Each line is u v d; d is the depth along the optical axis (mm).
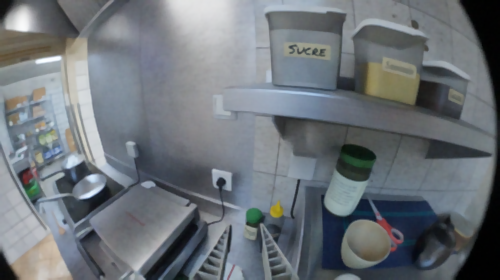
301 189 500
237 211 628
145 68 578
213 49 448
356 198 278
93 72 787
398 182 346
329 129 403
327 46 181
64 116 2812
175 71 526
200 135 579
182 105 565
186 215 453
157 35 501
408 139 300
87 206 515
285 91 163
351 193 277
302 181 489
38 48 645
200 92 518
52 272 457
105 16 545
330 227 289
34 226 654
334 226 289
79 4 420
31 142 1843
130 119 732
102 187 606
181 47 484
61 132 2764
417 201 267
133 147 756
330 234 271
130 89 659
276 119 231
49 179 1788
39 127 1991
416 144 288
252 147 515
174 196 563
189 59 490
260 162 524
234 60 438
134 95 659
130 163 895
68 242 362
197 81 507
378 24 136
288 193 525
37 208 899
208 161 608
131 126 748
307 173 439
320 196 399
